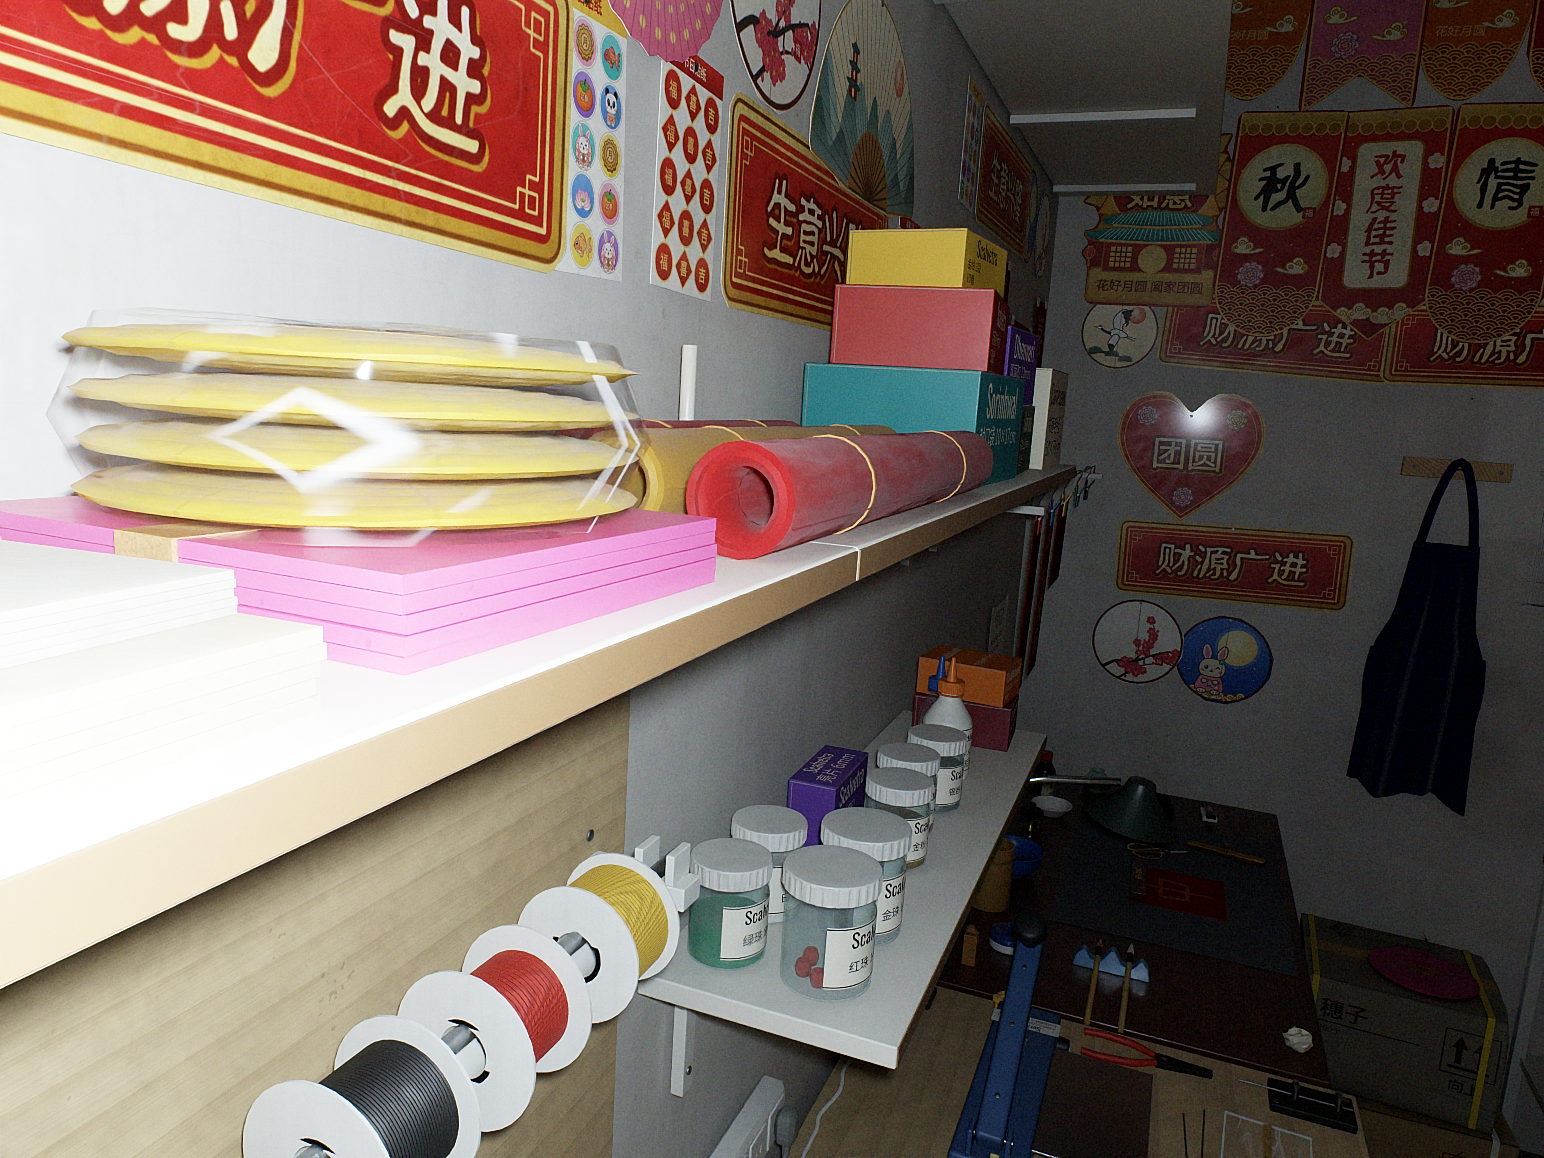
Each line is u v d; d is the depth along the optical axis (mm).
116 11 357
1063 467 1346
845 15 1000
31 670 173
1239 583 2426
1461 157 2161
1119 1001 1623
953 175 1488
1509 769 2276
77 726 166
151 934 388
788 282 953
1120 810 1433
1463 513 2246
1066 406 2520
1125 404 2470
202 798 173
